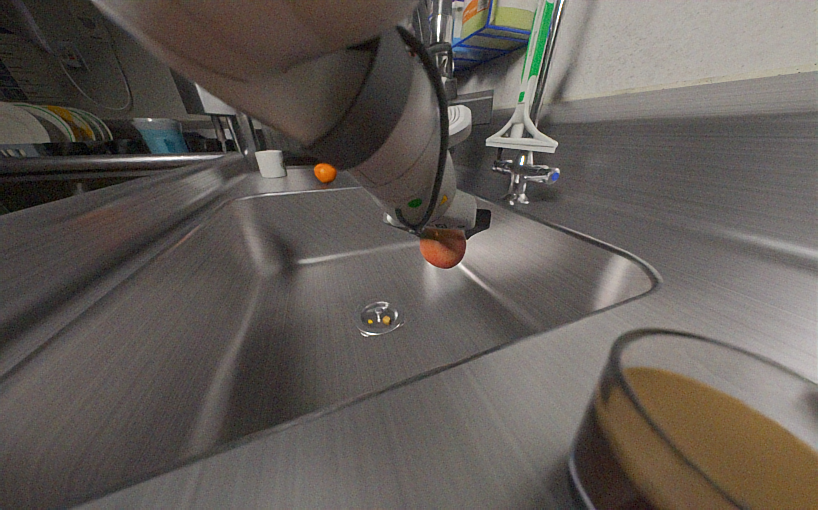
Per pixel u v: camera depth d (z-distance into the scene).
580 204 0.445
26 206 1.238
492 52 0.684
